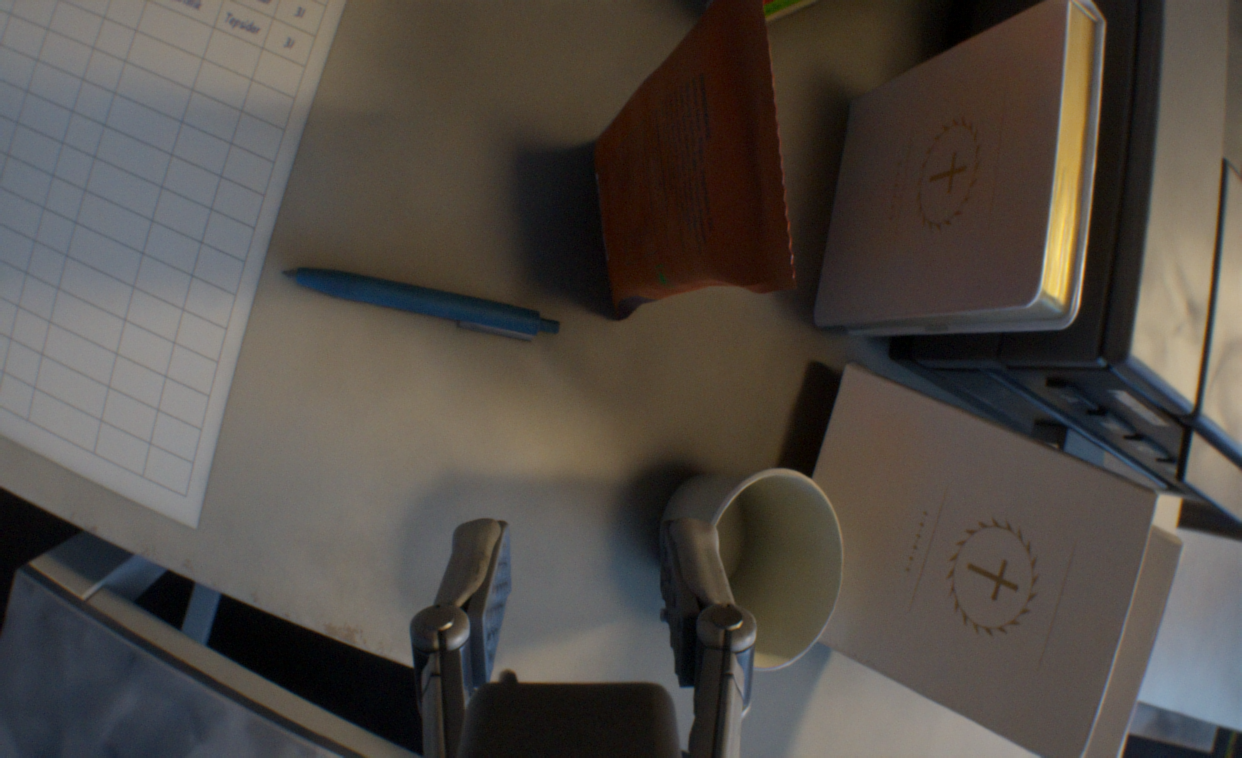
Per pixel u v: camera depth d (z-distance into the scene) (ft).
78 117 1.056
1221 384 0.953
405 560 1.218
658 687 0.260
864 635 1.195
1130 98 0.952
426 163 1.217
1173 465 1.166
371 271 1.197
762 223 0.717
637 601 1.325
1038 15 0.934
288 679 3.791
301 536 1.173
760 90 0.694
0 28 1.009
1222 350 0.953
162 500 1.108
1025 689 1.051
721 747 0.379
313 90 1.163
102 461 1.080
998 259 0.944
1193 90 0.931
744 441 1.374
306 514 1.175
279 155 1.151
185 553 1.121
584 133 1.287
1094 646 1.012
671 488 1.338
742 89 0.712
